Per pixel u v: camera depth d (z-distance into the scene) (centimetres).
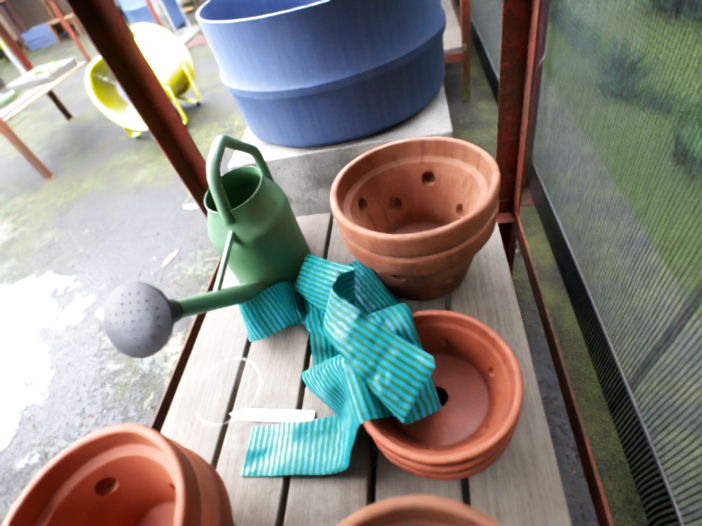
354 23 60.8
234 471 47.4
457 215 58.1
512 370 38.1
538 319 81.7
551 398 70.5
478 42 170.7
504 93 58.1
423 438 40.1
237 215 53.7
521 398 35.8
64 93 297.6
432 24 70.3
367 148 76.3
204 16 77.7
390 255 46.3
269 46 63.0
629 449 60.0
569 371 73.0
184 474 31.0
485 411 40.5
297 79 66.3
